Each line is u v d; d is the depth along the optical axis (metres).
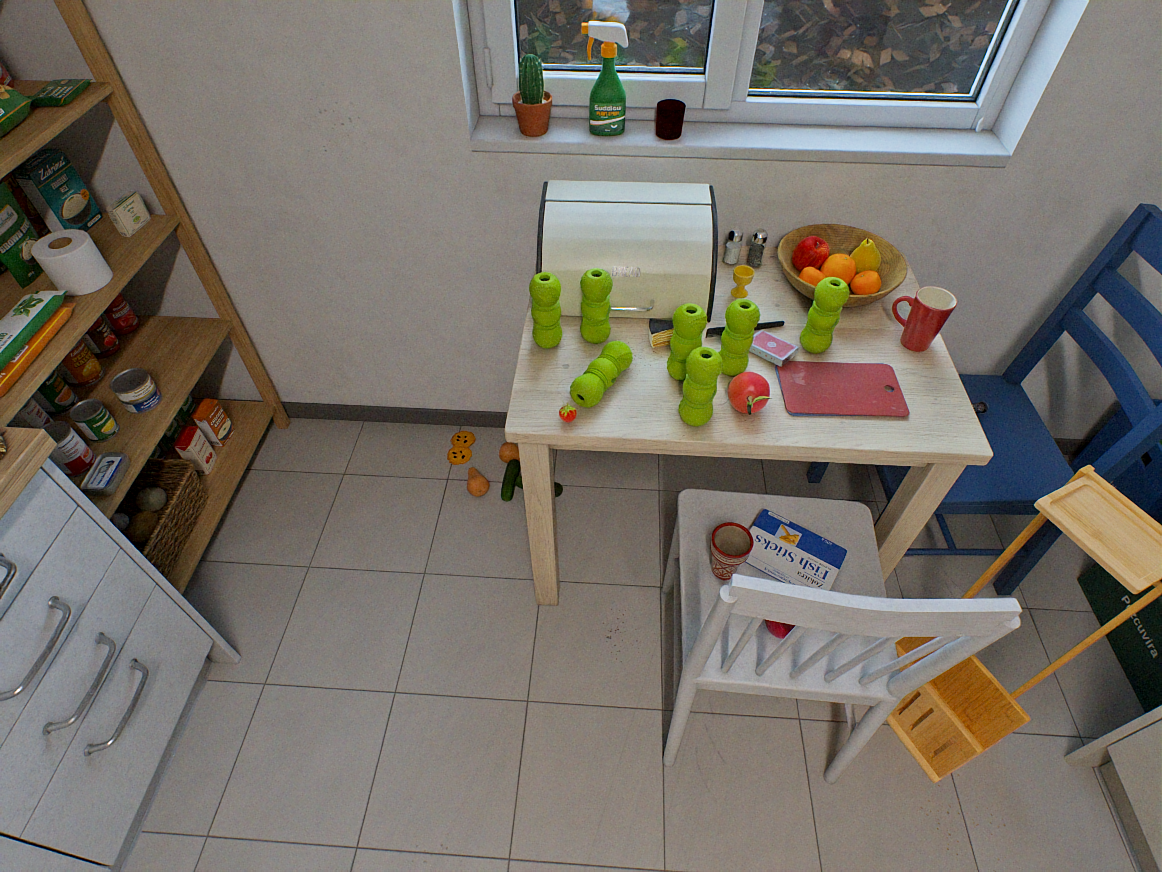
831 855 1.427
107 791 1.263
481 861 1.420
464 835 1.452
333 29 1.352
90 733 1.214
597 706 1.634
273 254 1.778
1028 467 1.549
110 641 1.214
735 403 1.242
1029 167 1.473
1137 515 1.074
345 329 1.963
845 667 1.124
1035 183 1.500
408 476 2.101
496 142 1.507
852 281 1.476
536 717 1.616
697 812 1.481
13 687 1.049
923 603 0.864
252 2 1.324
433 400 2.172
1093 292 1.512
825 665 1.239
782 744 1.575
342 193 1.628
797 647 1.262
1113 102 1.362
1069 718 1.615
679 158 1.508
